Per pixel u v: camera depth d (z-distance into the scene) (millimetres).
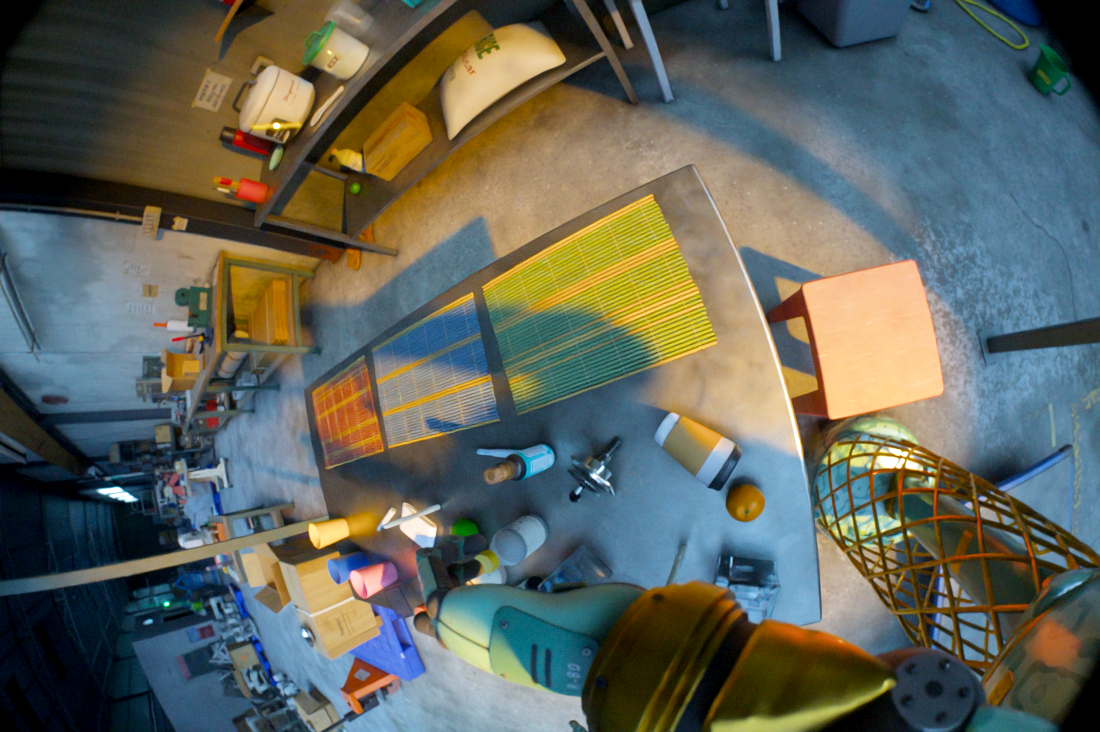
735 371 423
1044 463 339
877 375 511
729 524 424
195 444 4900
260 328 2357
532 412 580
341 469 898
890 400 496
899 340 483
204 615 5409
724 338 430
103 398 2633
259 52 778
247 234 1601
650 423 483
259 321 2377
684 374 458
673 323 462
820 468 753
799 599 364
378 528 798
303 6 686
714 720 54
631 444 497
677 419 427
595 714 72
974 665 119
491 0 928
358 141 1483
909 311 467
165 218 1149
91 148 597
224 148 1118
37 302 941
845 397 548
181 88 705
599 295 516
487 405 623
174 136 884
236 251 1854
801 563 368
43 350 1299
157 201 1072
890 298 488
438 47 1101
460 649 116
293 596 1629
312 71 978
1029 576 134
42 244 710
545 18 1002
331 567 810
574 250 534
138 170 894
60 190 564
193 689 3932
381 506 804
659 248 467
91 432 3319
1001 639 101
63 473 4607
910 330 468
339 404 886
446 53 1144
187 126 885
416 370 716
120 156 756
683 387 459
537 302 569
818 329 575
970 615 427
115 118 586
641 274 482
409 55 1098
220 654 4781
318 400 957
